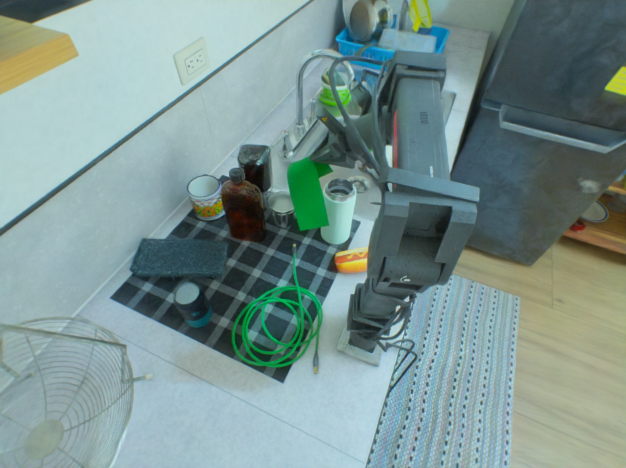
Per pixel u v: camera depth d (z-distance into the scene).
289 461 0.569
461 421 1.399
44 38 0.276
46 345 0.679
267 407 0.619
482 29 1.750
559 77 1.197
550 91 1.239
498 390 1.479
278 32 1.093
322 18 1.364
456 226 0.314
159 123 0.760
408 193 0.318
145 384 0.638
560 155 1.357
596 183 1.382
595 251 1.986
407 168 0.340
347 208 0.755
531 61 1.199
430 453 1.326
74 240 0.661
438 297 1.757
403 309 0.462
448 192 0.311
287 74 1.249
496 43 1.686
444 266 0.350
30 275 0.603
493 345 1.605
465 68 1.479
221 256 0.773
